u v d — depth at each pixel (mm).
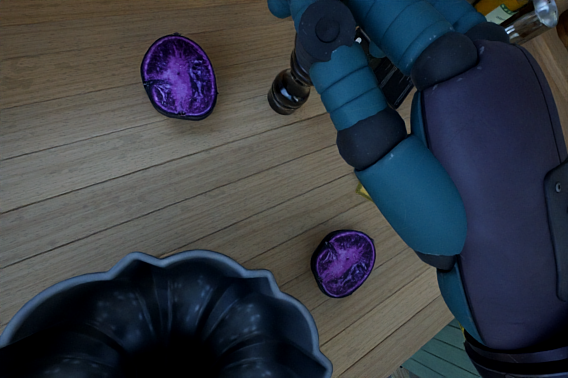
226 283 288
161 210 291
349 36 79
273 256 331
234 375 291
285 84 311
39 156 257
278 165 350
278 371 293
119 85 290
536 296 80
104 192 273
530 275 78
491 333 89
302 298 338
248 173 331
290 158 355
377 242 390
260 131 344
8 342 162
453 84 74
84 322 240
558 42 620
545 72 621
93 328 247
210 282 284
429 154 80
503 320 85
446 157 78
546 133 78
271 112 353
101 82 284
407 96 448
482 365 97
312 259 319
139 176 287
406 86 448
